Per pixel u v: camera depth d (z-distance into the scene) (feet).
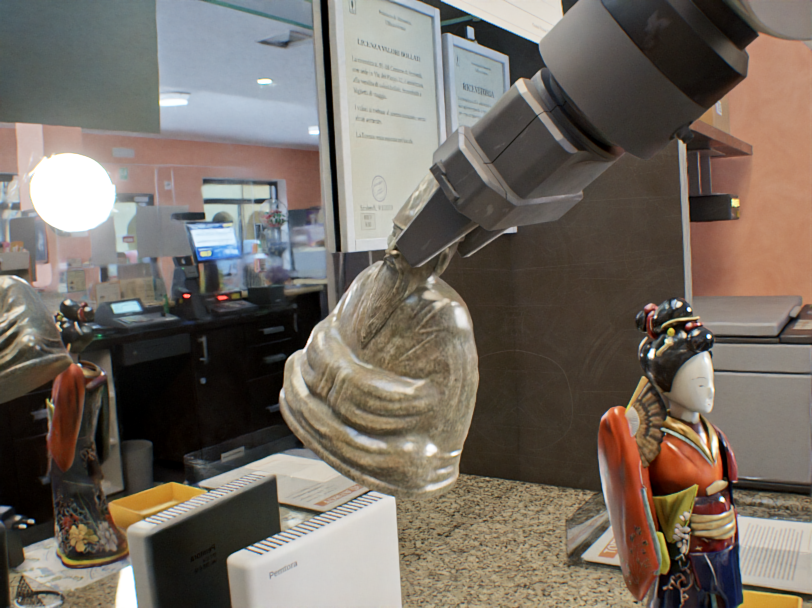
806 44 1.285
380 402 1.526
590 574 3.009
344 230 2.894
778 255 6.066
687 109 1.201
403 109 3.248
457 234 1.428
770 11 1.010
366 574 2.492
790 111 5.909
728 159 6.229
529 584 2.968
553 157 1.265
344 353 1.632
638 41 1.145
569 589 2.895
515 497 3.991
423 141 3.379
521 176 1.300
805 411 3.583
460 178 1.307
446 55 3.541
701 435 1.858
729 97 6.175
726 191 6.263
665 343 1.858
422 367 1.537
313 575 2.296
